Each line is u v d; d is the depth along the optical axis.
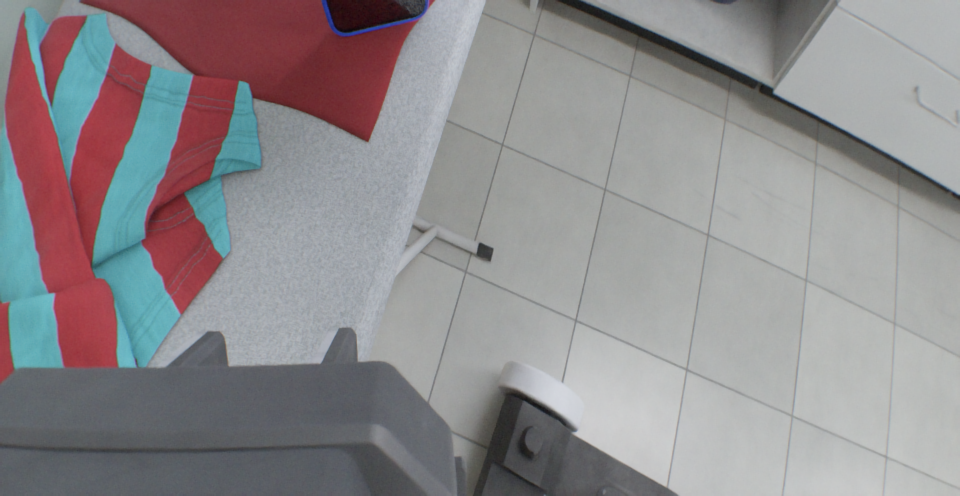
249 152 0.368
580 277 1.309
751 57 1.383
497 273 1.292
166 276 0.343
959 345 1.360
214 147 0.365
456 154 1.363
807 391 1.287
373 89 0.393
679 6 1.402
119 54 0.382
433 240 1.299
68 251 0.319
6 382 0.094
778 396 1.277
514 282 1.290
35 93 0.348
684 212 1.379
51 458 0.080
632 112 1.442
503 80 1.431
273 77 0.389
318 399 0.100
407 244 1.291
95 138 0.355
